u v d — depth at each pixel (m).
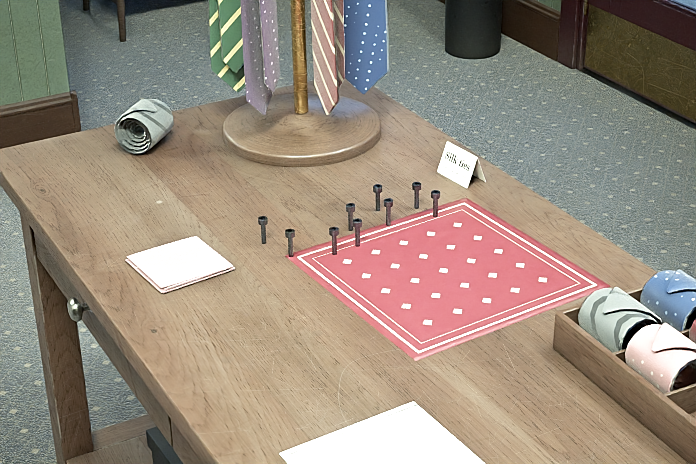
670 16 4.148
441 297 1.669
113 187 1.960
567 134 4.144
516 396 1.481
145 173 1.999
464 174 1.940
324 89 1.986
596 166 3.940
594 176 3.882
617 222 3.631
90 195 1.938
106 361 3.084
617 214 3.672
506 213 1.864
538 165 3.954
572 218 1.847
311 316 1.636
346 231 1.826
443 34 4.951
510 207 1.880
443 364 1.539
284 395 1.491
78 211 1.894
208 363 1.550
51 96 4.039
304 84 2.069
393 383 1.507
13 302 3.323
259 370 1.535
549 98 4.398
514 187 1.934
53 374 2.200
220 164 2.022
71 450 2.281
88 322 1.892
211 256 1.755
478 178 1.963
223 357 1.560
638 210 3.690
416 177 1.970
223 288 1.699
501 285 1.691
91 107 4.406
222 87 4.537
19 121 4.013
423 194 1.920
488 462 1.380
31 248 2.094
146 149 2.043
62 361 2.198
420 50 4.810
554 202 3.742
